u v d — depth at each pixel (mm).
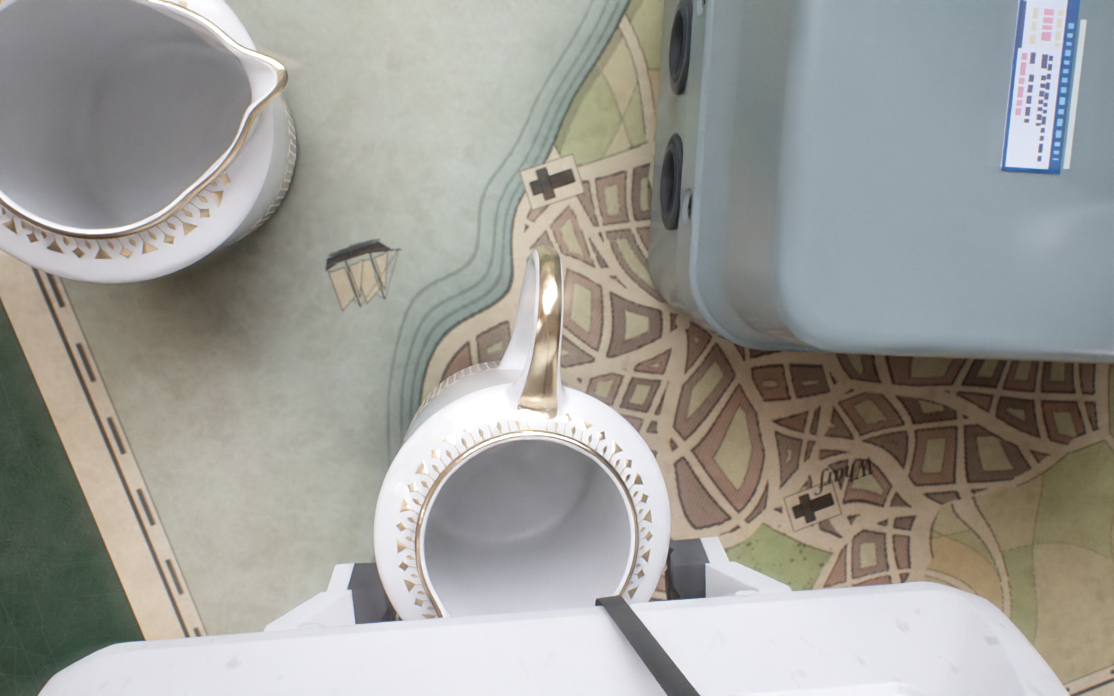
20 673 331
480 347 339
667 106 318
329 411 335
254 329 328
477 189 333
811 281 220
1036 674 185
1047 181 225
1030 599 379
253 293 327
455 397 266
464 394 263
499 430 247
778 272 221
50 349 321
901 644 205
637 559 256
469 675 201
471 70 328
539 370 243
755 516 360
